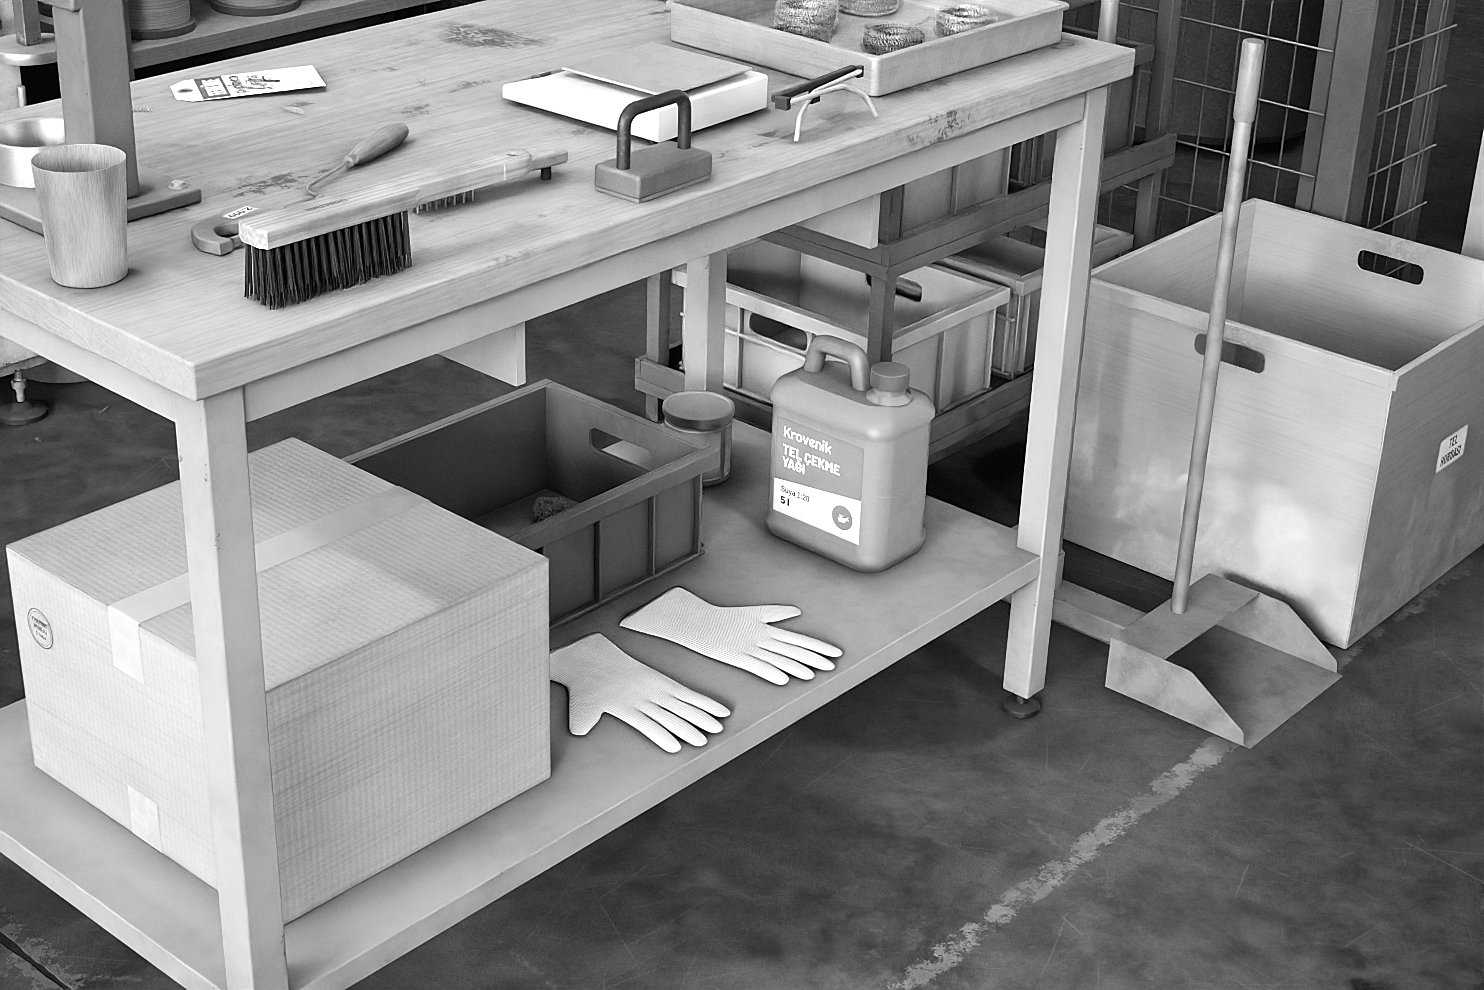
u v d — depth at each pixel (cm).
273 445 243.2
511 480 287.4
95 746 221.9
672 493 269.4
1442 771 284.3
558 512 281.9
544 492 292.0
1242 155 274.3
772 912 254.0
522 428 285.8
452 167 189.3
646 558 269.7
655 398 337.9
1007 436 370.6
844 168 220.9
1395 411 296.3
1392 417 296.2
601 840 265.3
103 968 241.0
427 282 183.5
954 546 283.2
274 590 214.6
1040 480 277.7
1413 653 310.9
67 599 215.8
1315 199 351.1
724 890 257.4
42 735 228.9
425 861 220.1
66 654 219.6
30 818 224.2
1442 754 287.8
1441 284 335.7
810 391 272.6
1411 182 370.7
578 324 407.9
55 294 178.7
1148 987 244.0
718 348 311.6
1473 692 301.9
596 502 257.7
